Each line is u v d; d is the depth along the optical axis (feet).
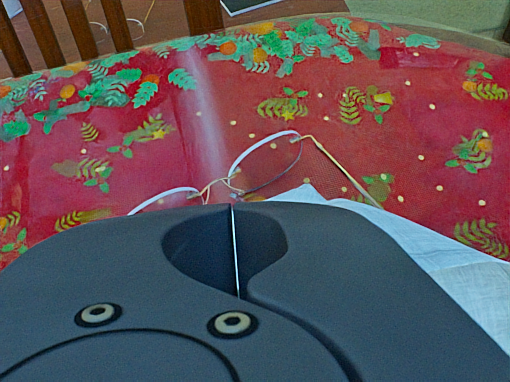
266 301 0.168
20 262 0.216
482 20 4.592
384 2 4.212
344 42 1.100
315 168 0.916
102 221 0.303
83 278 0.194
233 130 0.993
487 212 0.823
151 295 0.176
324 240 0.225
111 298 0.174
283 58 1.113
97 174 0.945
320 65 1.096
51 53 1.409
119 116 1.041
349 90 1.042
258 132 0.984
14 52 1.377
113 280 0.191
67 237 0.255
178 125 1.013
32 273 0.202
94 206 0.896
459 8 4.414
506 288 0.629
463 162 0.900
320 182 0.895
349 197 0.870
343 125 0.980
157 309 0.164
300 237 0.232
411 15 4.390
